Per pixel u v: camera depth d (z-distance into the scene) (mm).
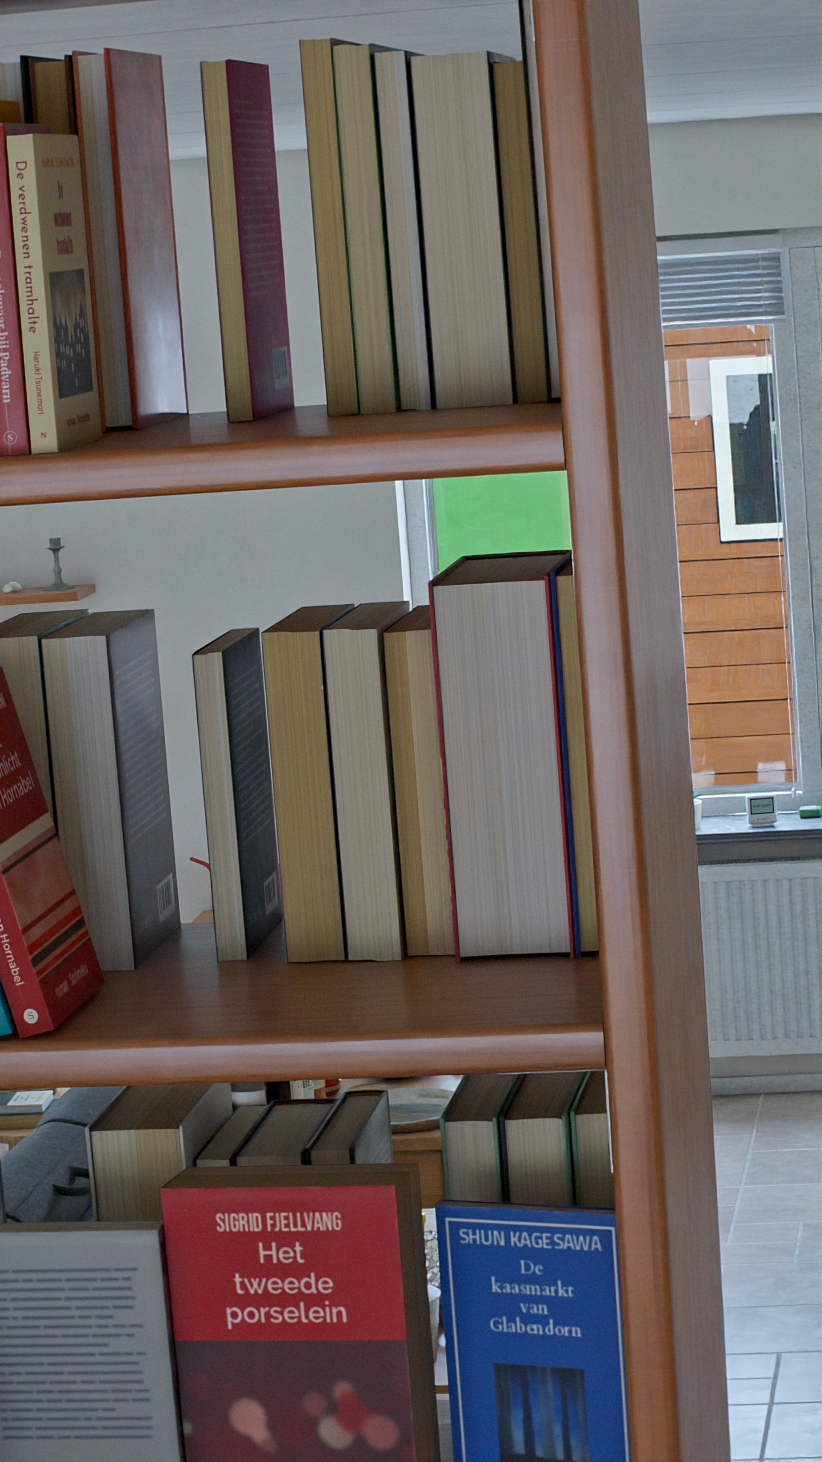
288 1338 2070
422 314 2089
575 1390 2057
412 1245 2075
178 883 10000
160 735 2277
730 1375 7473
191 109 5754
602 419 1893
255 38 3715
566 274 1885
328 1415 2072
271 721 2143
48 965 2029
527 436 1905
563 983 2051
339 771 2138
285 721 2142
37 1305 2082
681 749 2185
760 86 6699
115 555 9893
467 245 2079
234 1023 2011
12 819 2042
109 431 2127
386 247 2090
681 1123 2065
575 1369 2055
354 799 2139
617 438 1902
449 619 2103
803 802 9828
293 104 5899
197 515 9841
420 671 2128
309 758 2143
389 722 2150
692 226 9518
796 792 9759
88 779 2165
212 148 2094
